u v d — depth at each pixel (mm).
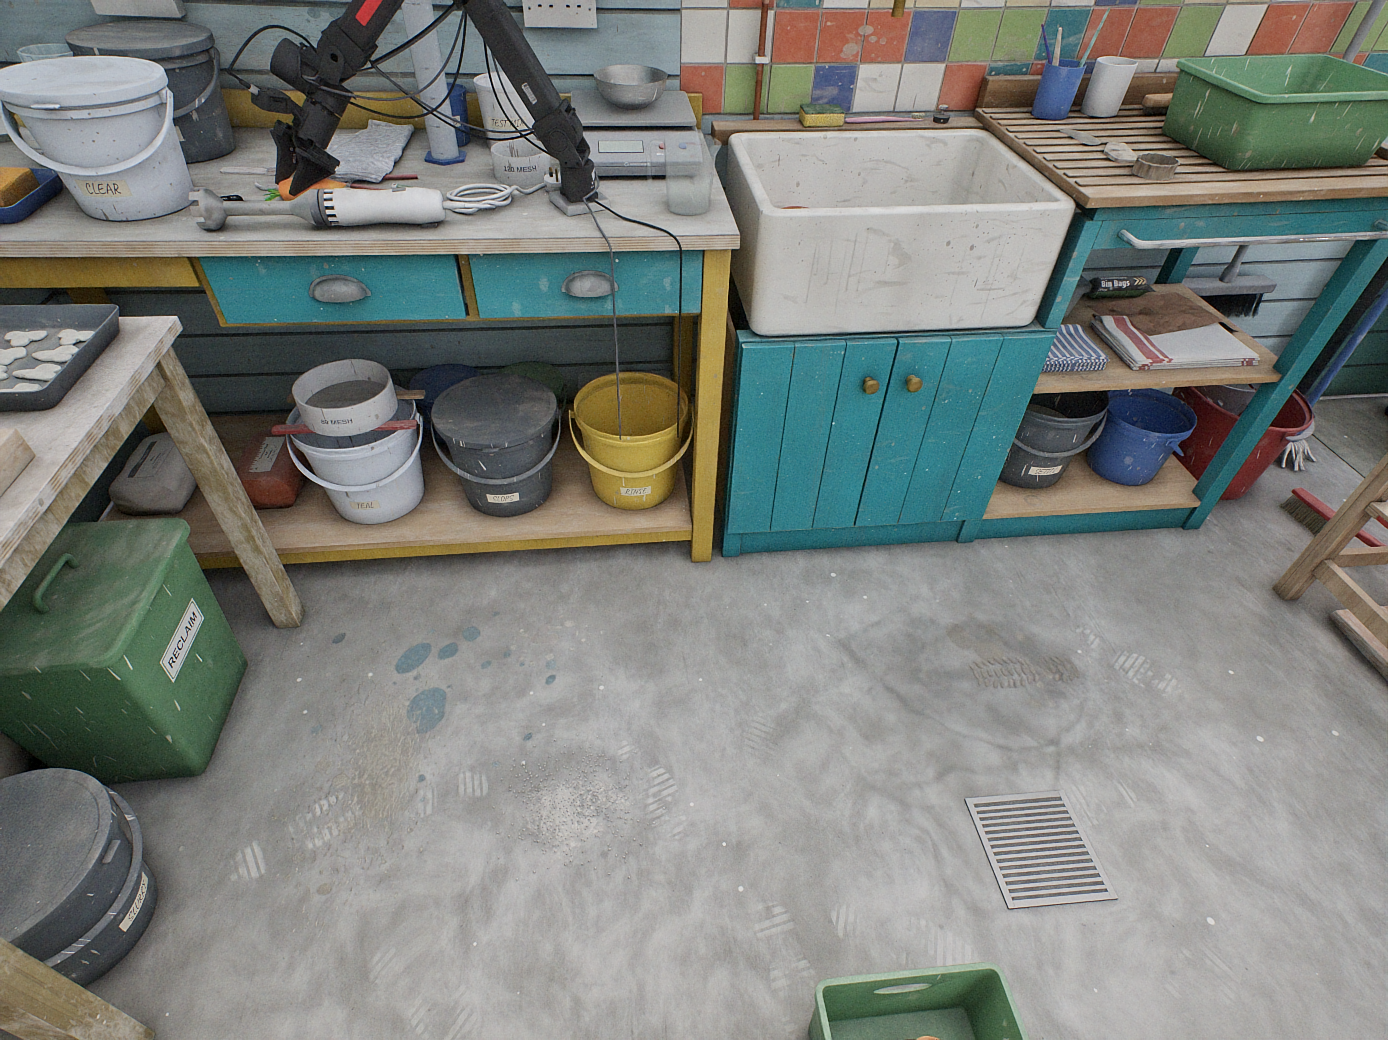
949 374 1616
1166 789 1523
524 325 2067
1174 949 1312
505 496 1800
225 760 1517
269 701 1615
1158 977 1281
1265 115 1407
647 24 1631
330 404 1709
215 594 1825
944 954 1293
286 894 1337
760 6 1632
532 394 1799
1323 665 1758
